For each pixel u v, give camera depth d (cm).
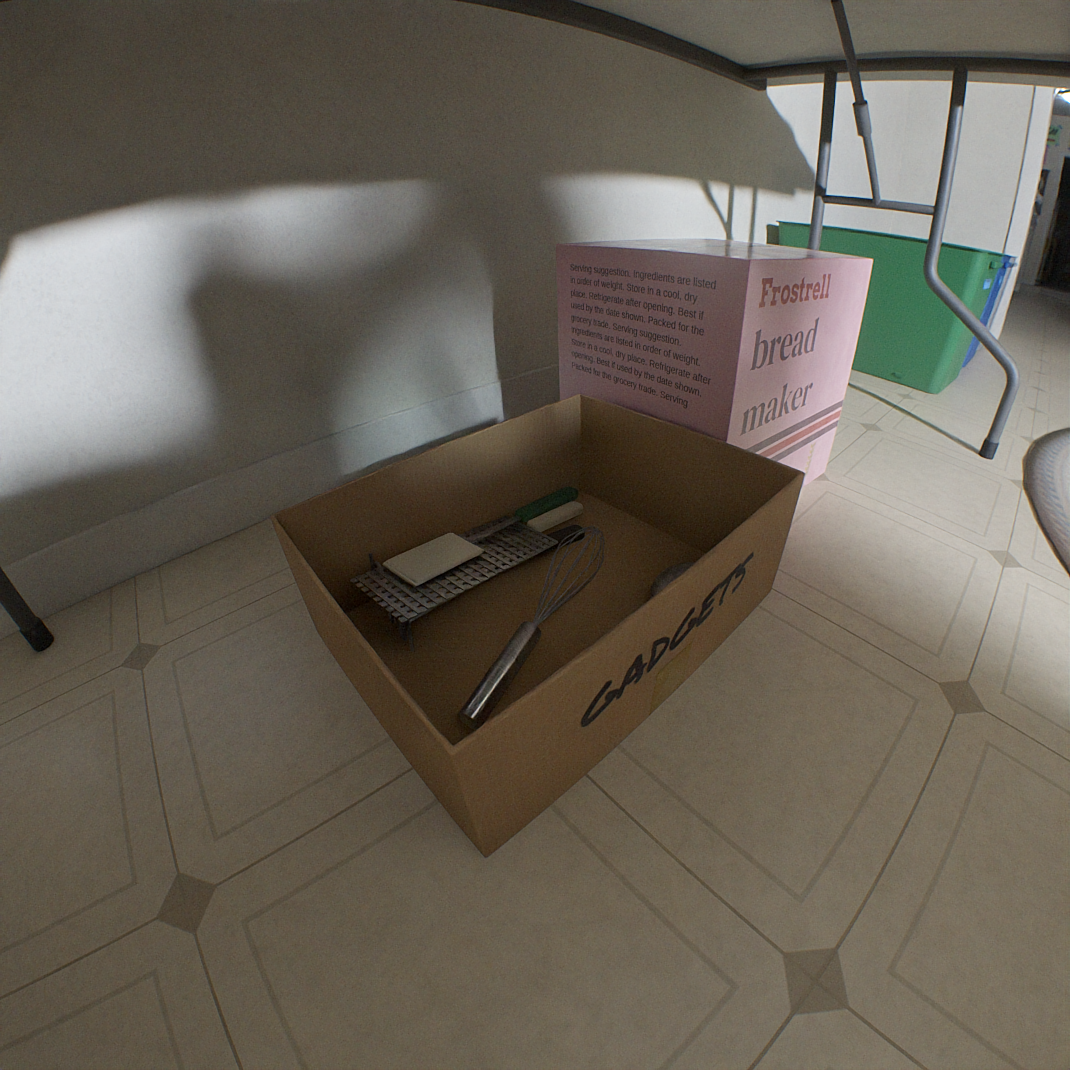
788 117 107.0
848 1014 20.2
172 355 53.0
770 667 43.2
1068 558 50.2
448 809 32.7
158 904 26.7
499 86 62.2
